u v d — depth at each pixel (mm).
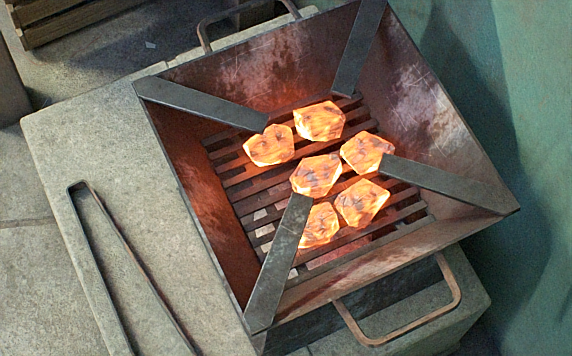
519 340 1008
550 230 833
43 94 1238
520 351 1017
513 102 806
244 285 715
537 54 731
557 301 875
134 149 978
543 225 843
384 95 833
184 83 788
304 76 838
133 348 876
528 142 809
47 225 1149
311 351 884
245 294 705
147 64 1265
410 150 815
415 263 851
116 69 1260
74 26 1263
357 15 803
